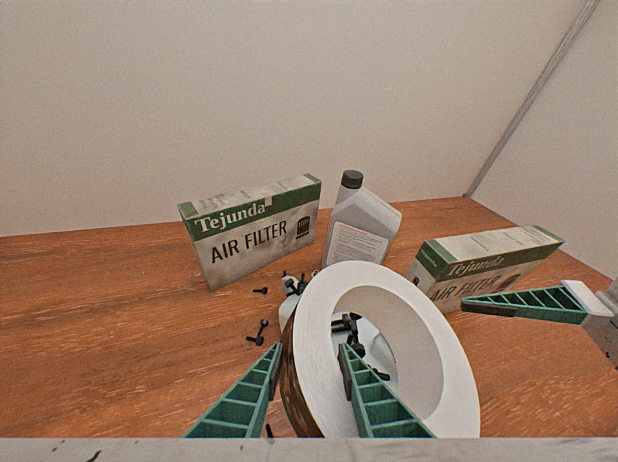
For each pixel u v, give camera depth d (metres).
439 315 0.153
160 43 0.392
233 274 0.460
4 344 0.334
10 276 0.428
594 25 0.599
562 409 0.343
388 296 0.159
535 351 0.418
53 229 0.533
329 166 0.669
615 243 0.608
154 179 0.534
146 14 0.366
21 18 0.330
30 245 0.496
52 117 0.409
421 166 0.793
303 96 0.522
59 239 0.520
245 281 0.478
